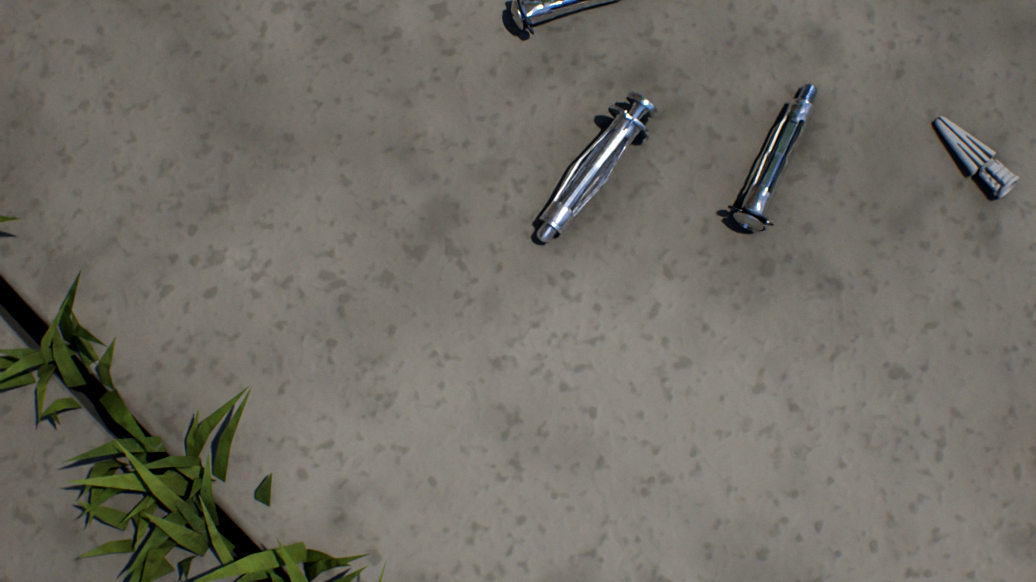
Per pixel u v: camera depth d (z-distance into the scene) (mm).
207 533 528
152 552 510
